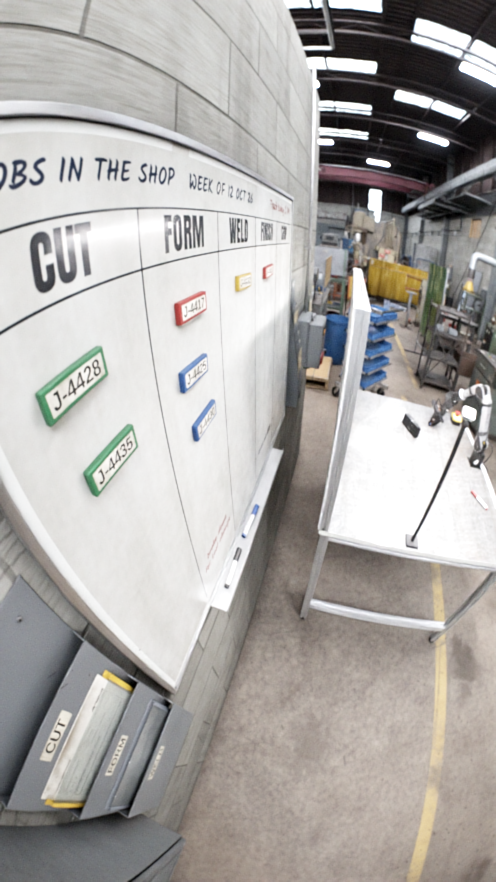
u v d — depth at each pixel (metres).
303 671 1.396
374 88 4.701
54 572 0.223
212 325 0.520
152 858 0.171
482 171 4.679
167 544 0.481
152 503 0.418
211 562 0.731
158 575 0.458
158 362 0.376
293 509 2.328
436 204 7.862
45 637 0.216
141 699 0.349
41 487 0.210
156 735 0.387
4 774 0.088
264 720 1.182
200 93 0.270
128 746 0.299
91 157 0.162
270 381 1.074
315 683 1.338
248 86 0.387
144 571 0.412
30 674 0.183
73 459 0.250
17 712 0.148
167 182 0.283
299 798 0.837
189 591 0.605
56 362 0.209
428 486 1.292
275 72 0.478
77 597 0.257
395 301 9.546
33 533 0.201
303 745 1.069
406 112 5.602
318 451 2.883
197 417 0.530
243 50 0.300
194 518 0.585
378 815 0.692
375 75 3.826
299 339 1.455
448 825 0.497
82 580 0.272
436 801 0.654
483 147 5.014
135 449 0.342
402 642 1.471
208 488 0.640
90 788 0.199
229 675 1.272
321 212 20.262
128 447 0.327
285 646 1.516
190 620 0.629
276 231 0.805
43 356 0.192
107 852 0.128
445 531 1.082
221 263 0.498
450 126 5.222
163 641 0.494
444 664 1.302
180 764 0.665
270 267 0.779
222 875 0.458
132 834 0.223
